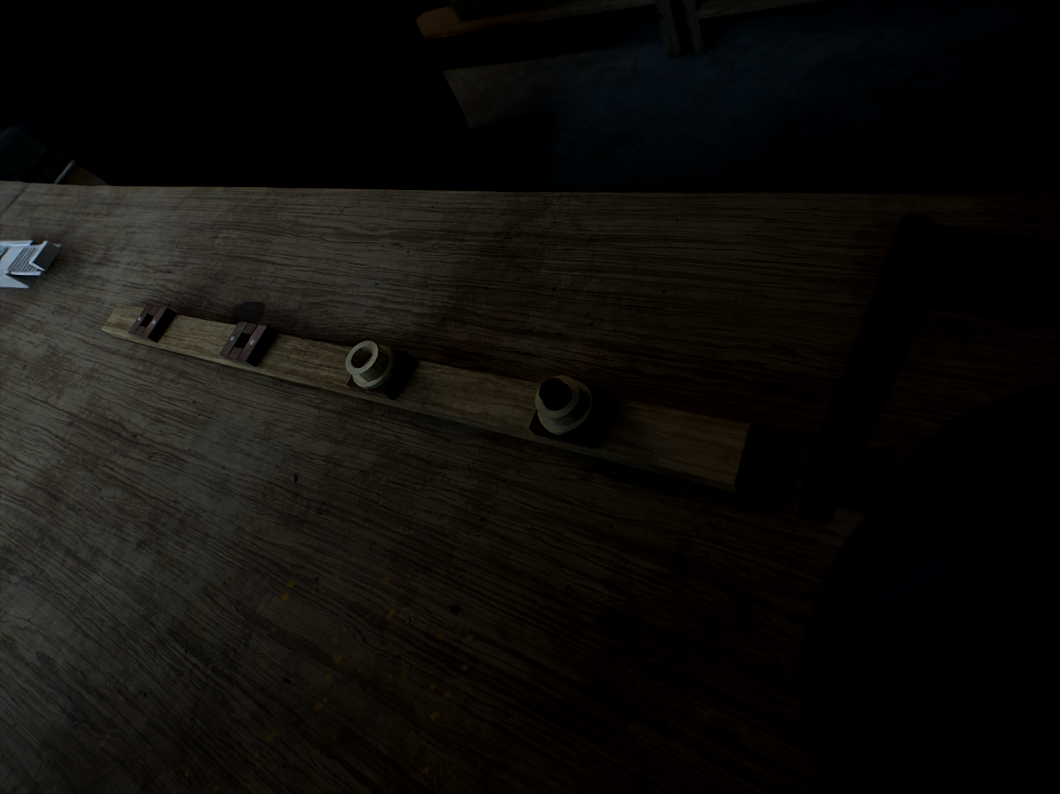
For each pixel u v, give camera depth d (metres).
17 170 3.150
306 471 0.281
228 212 0.428
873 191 1.226
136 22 0.905
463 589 0.220
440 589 0.224
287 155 1.144
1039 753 0.103
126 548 0.309
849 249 0.219
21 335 0.477
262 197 0.418
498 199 0.313
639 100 1.645
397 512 0.249
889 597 0.078
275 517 0.276
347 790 0.204
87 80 0.905
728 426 0.197
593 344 0.246
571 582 0.205
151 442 0.341
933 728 0.085
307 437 0.291
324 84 1.122
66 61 0.884
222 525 0.287
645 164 1.527
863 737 0.090
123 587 0.296
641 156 1.545
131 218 0.494
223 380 0.340
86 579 0.311
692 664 0.179
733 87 1.521
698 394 0.217
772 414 0.203
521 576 0.213
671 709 0.176
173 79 0.966
